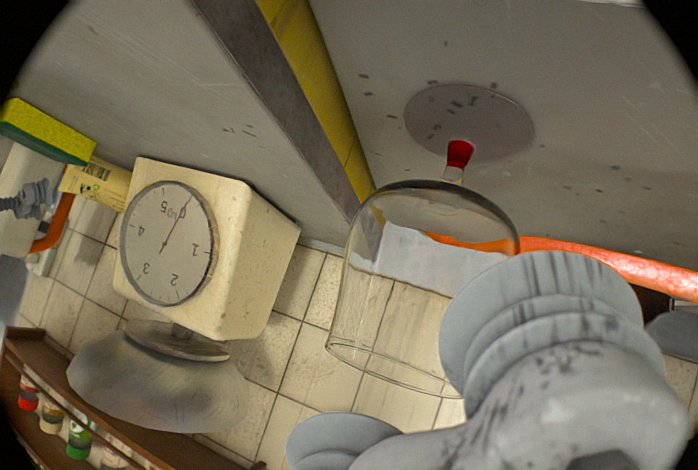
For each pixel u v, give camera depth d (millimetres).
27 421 509
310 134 203
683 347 376
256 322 366
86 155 325
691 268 262
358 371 452
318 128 210
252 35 130
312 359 468
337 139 246
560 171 208
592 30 109
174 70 142
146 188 308
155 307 319
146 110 201
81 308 575
